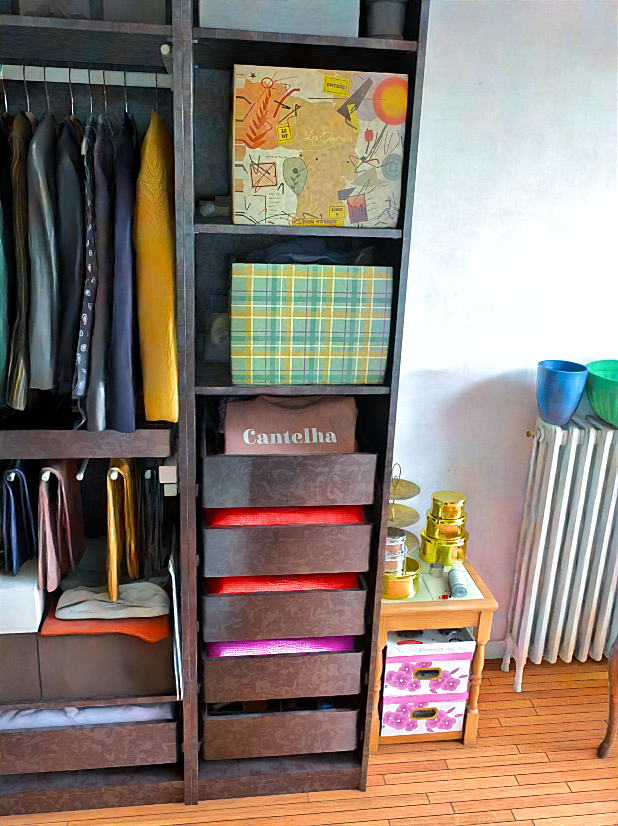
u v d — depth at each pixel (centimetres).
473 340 239.1
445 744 236.3
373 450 188.1
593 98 220.0
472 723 233.3
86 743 200.1
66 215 159.4
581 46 214.9
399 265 170.5
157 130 167.5
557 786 221.9
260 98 156.5
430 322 235.2
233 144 158.6
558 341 243.1
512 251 231.5
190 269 163.3
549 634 261.5
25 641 188.8
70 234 160.1
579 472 237.9
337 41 153.2
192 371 170.6
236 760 215.1
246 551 188.2
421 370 239.9
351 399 196.1
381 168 163.9
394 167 164.3
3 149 163.2
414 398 242.7
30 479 190.3
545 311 239.2
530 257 232.8
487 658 278.4
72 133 166.9
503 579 269.8
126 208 159.7
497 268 232.6
